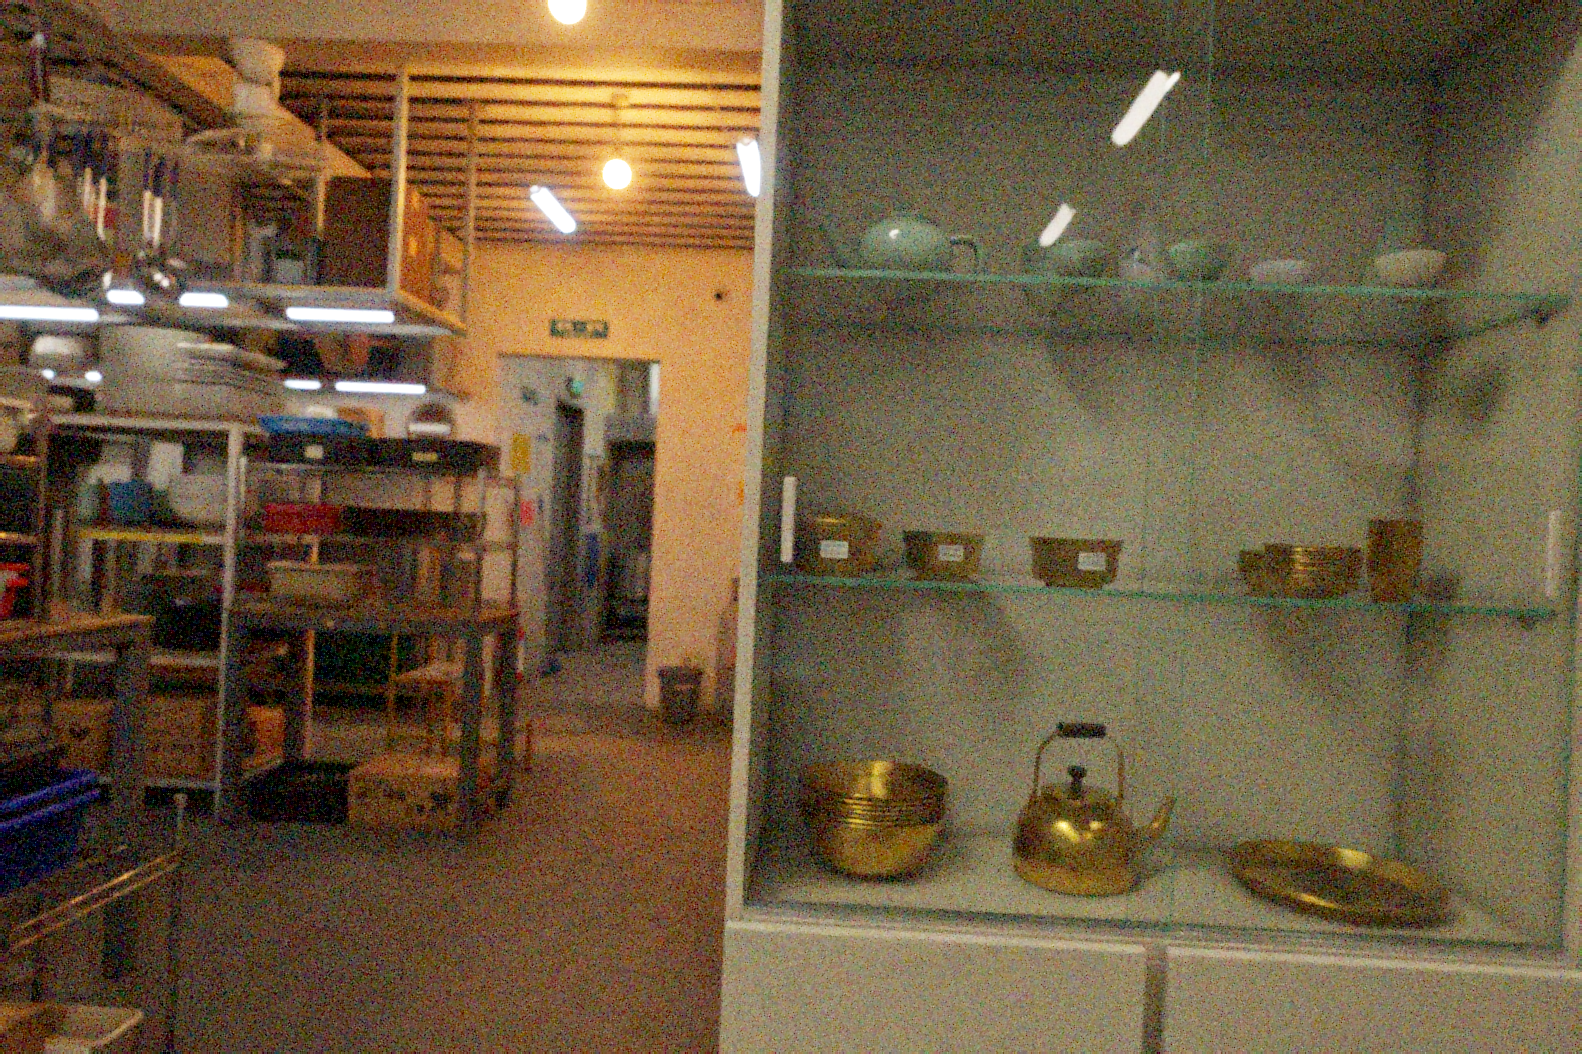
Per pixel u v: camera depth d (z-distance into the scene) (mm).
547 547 7428
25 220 2935
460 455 3498
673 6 3049
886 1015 1028
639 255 5972
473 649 3434
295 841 3350
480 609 3456
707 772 4520
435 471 3451
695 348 5961
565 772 4409
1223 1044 1016
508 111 4005
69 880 2925
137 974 2368
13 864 1573
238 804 3498
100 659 3587
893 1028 1028
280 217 5631
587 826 3653
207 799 3777
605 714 5750
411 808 3514
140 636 2352
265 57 3135
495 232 5754
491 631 3559
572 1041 2153
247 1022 2171
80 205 3091
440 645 6019
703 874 3209
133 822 2357
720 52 3067
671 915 2864
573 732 5233
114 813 2341
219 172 3115
